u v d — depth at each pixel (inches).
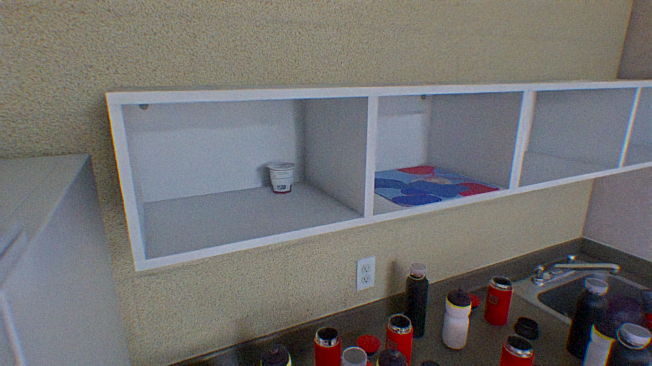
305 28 35.65
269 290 41.63
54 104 28.60
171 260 23.30
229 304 39.86
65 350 15.00
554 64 52.75
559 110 49.51
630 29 57.61
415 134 44.47
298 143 38.04
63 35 27.74
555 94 49.72
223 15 32.19
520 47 48.92
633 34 57.35
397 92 27.48
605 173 43.21
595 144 46.04
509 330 47.64
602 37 55.92
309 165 38.00
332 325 46.10
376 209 30.91
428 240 50.84
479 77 47.12
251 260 39.64
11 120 27.70
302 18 35.26
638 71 57.37
